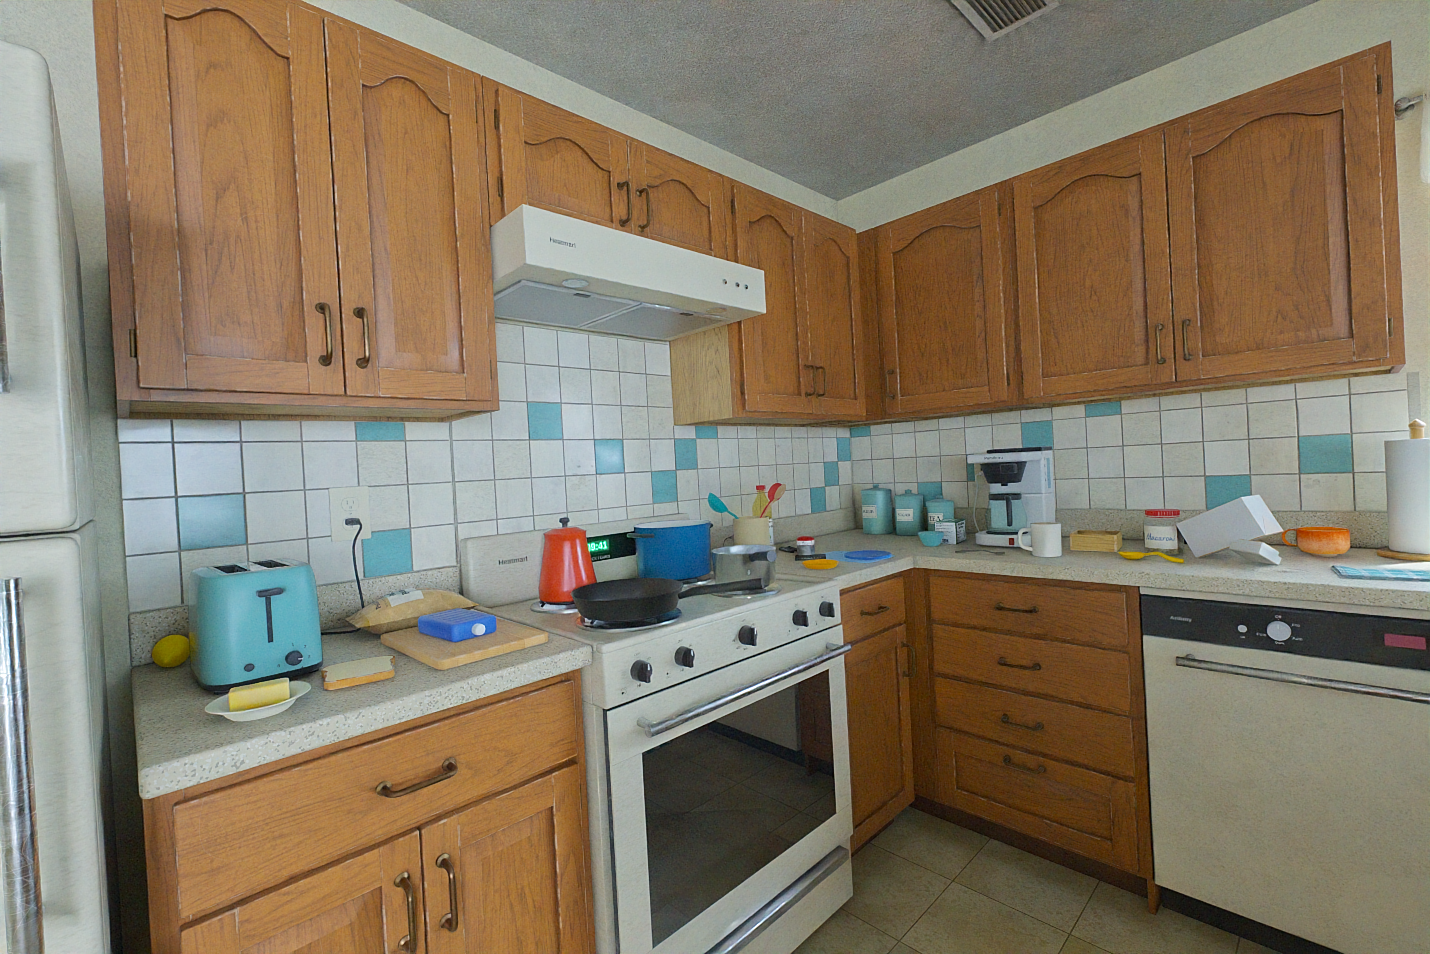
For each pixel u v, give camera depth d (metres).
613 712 1.141
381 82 1.212
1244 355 1.619
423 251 1.258
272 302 1.078
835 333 2.264
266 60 1.087
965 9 1.670
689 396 2.063
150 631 1.178
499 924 1.039
